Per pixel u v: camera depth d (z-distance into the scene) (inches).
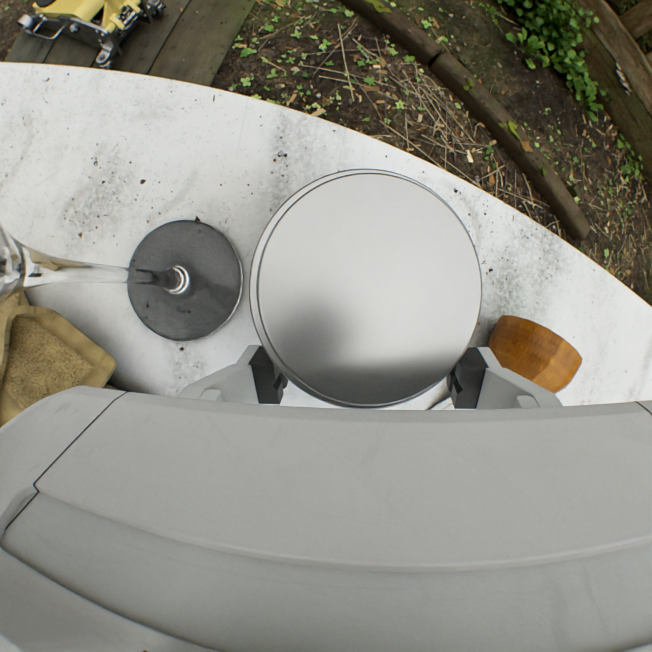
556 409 2.48
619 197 39.10
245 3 29.52
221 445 2.47
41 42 26.42
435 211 3.52
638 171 36.34
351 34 31.65
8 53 25.78
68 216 5.85
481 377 3.87
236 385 4.16
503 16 32.82
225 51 30.47
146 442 2.50
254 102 6.00
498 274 7.14
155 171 5.98
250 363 4.34
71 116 5.49
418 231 3.53
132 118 5.72
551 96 35.41
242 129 6.07
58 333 5.42
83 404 2.99
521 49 33.92
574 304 7.55
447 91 34.05
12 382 4.62
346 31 31.37
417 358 3.73
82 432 2.58
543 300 7.40
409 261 3.56
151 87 5.66
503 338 6.13
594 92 33.86
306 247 3.42
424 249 3.56
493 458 2.10
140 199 6.03
